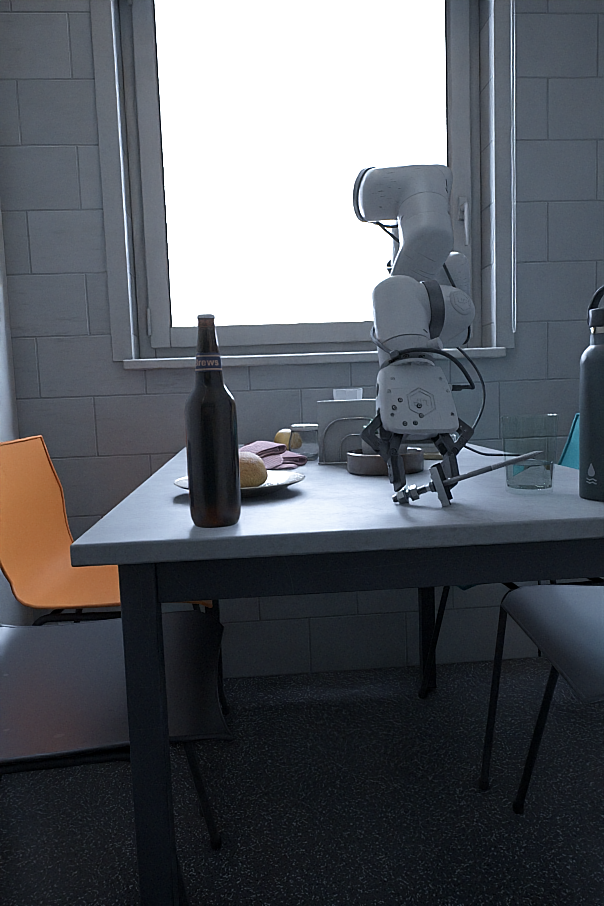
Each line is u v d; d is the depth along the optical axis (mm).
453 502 825
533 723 1682
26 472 1589
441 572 750
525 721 1694
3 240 1845
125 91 1920
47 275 1863
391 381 848
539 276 1966
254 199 1990
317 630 2022
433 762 1525
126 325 1880
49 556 1607
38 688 1000
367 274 2037
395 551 744
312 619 2017
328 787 1444
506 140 1908
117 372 1903
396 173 1038
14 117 1816
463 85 1967
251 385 1935
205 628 1184
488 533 698
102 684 1002
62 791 1466
